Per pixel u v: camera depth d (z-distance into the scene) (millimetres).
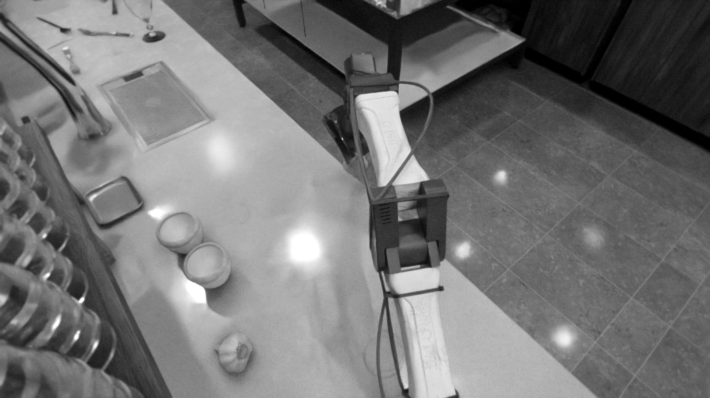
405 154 503
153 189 910
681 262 1829
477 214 2002
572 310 1683
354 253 804
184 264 707
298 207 877
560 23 2522
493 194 2085
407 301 483
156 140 1015
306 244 817
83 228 473
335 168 952
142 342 398
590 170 2192
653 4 2092
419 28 2701
